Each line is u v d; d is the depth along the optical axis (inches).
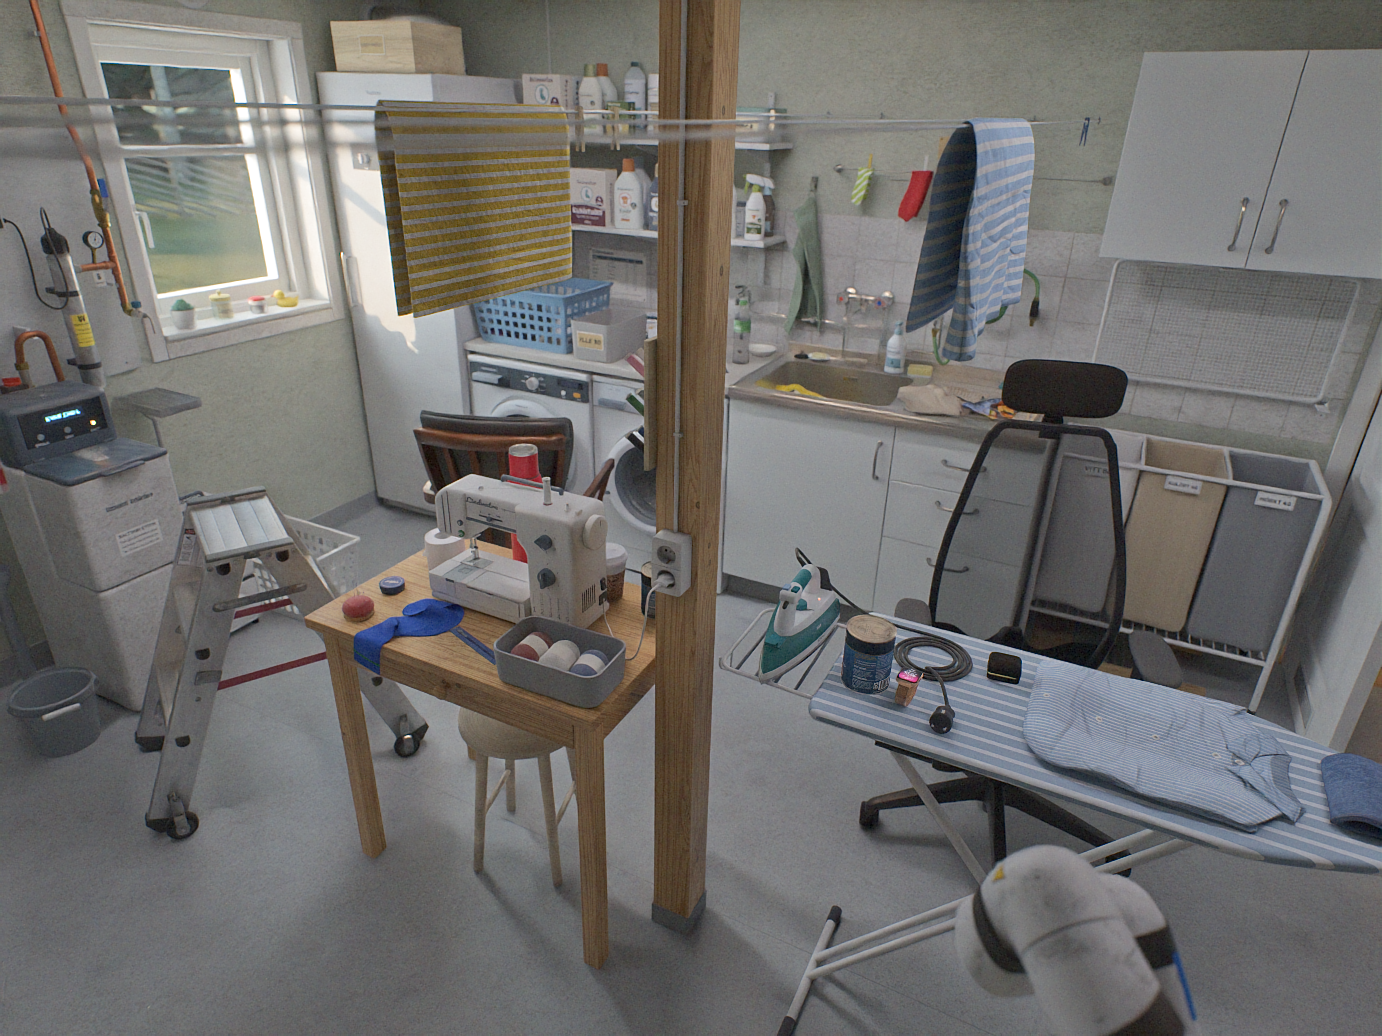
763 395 121.51
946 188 45.08
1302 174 94.39
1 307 104.49
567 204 73.06
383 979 77.75
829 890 87.63
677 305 57.74
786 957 80.64
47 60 102.32
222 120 17.00
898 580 123.63
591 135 14.66
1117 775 52.14
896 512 119.87
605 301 145.01
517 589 77.07
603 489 127.66
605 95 136.96
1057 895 24.54
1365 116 90.43
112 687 109.39
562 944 81.31
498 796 98.35
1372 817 49.04
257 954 79.79
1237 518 107.95
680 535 64.53
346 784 99.57
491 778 100.94
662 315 58.92
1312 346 111.09
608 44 138.27
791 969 79.53
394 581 82.18
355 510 162.04
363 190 139.22
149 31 117.34
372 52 129.81
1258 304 110.96
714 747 106.71
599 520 72.22
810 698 61.10
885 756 106.01
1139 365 119.65
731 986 77.86
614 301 155.19
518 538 73.51
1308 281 107.80
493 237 65.53
